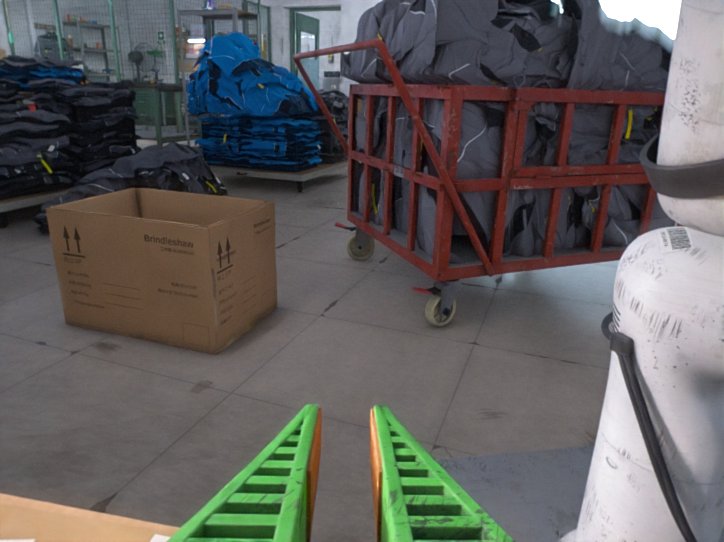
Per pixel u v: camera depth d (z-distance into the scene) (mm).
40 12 8448
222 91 4012
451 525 95
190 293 1564
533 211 1878
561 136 1731
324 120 4500
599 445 398
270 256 1855
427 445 1226
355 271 2375
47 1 8531
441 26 1504
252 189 4171
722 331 308
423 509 103
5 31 8086
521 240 1853
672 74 268
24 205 2939
